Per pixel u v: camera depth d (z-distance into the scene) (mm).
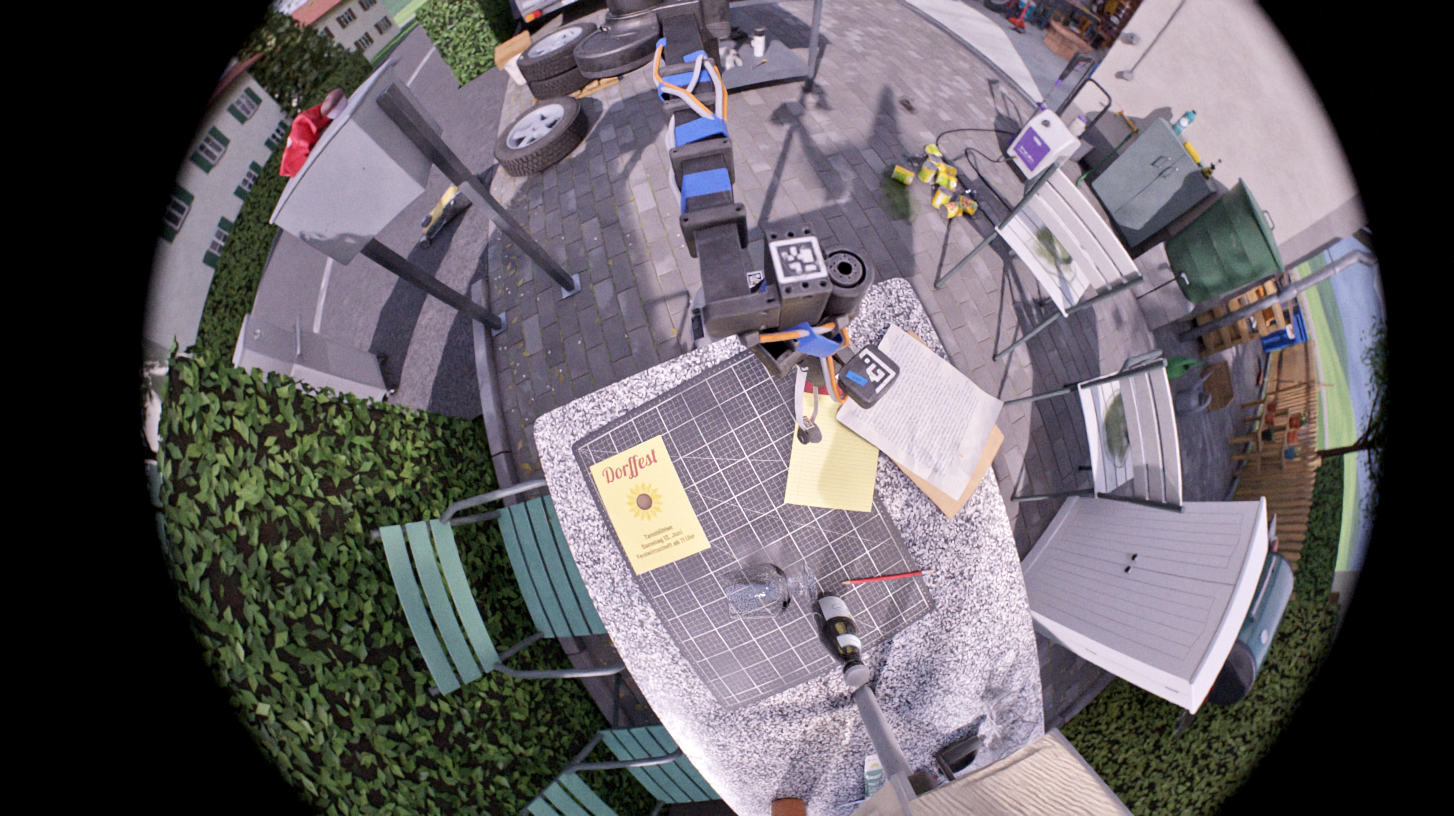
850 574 548
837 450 582
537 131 1507
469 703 525
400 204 502
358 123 247
